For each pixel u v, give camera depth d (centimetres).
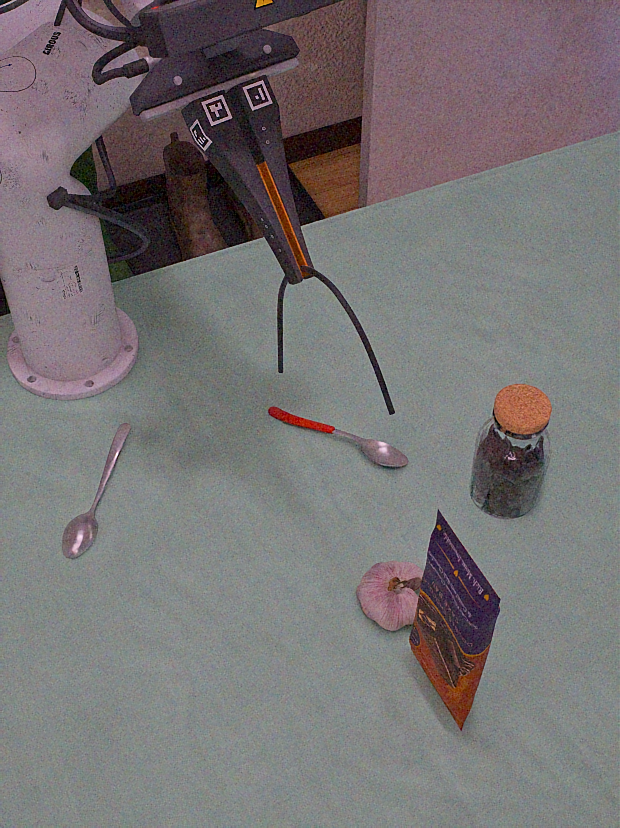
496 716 86.8
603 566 95.2
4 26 93.1
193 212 219.7
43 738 85.6
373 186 226.2
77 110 87.8
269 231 75.5
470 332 111.9
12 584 93.9
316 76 234.5
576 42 219.6
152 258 227.7
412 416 105.2
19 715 86.8
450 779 83.7
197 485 100.3
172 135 219.4
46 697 87.7
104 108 90.4
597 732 86.0
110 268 216.4
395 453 102.1
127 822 81.7
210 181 239.4
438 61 209.2
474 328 112.2
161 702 87.5
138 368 108.8
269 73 75.7
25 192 87.8
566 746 85.3
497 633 91.2
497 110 224.5
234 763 84.4
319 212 233.4
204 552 95.9
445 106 218.2
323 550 96.1
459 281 116.3
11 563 95.2
